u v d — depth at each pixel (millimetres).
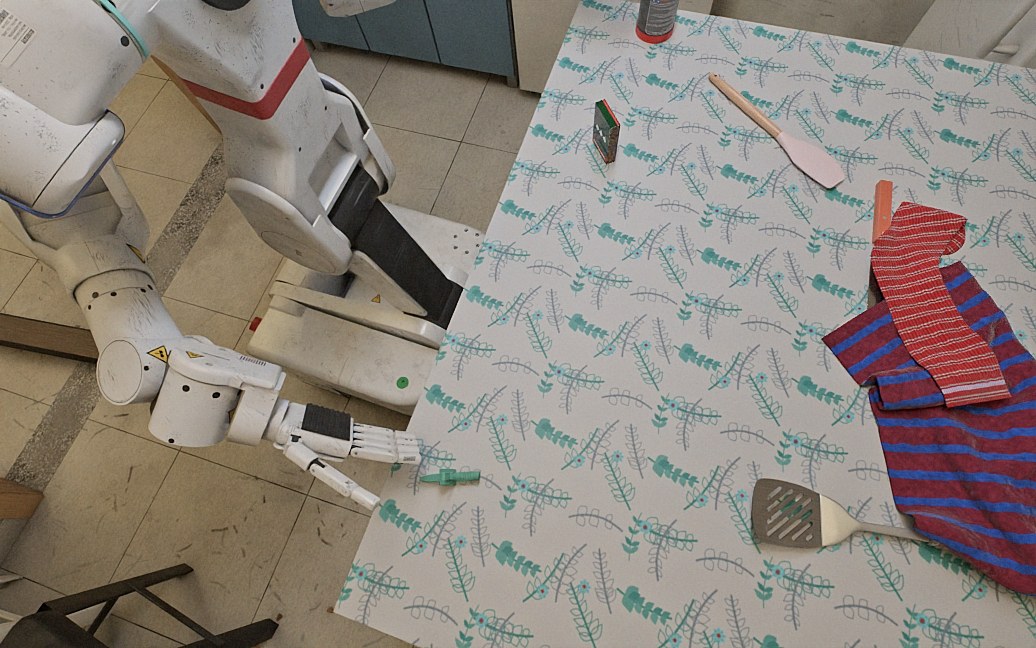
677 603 637
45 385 1630
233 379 538
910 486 665
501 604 648
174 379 524
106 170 603
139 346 545
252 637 1242
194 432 536
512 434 726
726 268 802
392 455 618
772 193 847
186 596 1378
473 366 766
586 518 679
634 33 999
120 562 1419
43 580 1414
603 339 770
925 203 824
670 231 832
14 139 371
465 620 643
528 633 634
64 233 586
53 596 1397
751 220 831
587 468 703
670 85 945
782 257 803
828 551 648
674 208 847
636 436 715
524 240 841
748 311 773
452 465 715
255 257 1761
